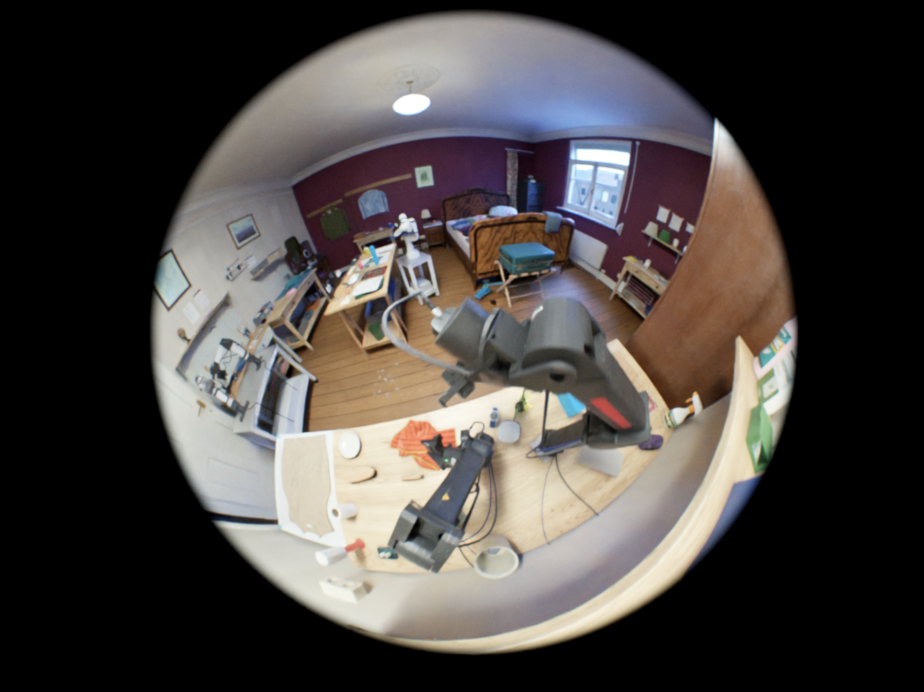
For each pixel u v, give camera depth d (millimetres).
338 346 1885
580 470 430
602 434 206
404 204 3001
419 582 146
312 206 2130
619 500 297
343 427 1201
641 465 365
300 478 438
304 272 2094
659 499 157
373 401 1400
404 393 1460
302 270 2277
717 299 237
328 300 2521
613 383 122
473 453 312
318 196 2055
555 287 2463
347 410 1321
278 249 1477
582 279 2631
